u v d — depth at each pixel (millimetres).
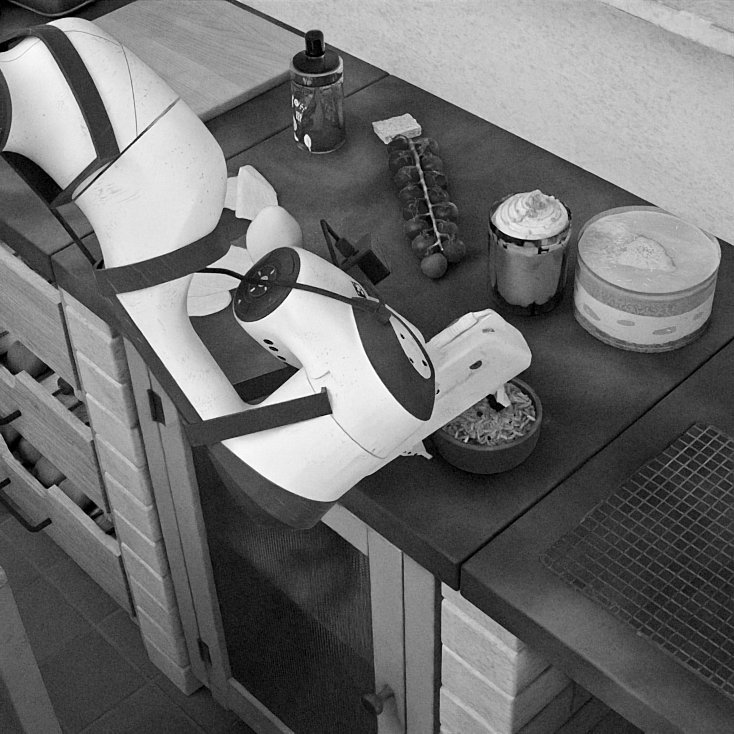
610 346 1424
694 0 1115
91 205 965
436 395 1210
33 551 2391
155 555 1915
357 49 1893
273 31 1929
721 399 1358
